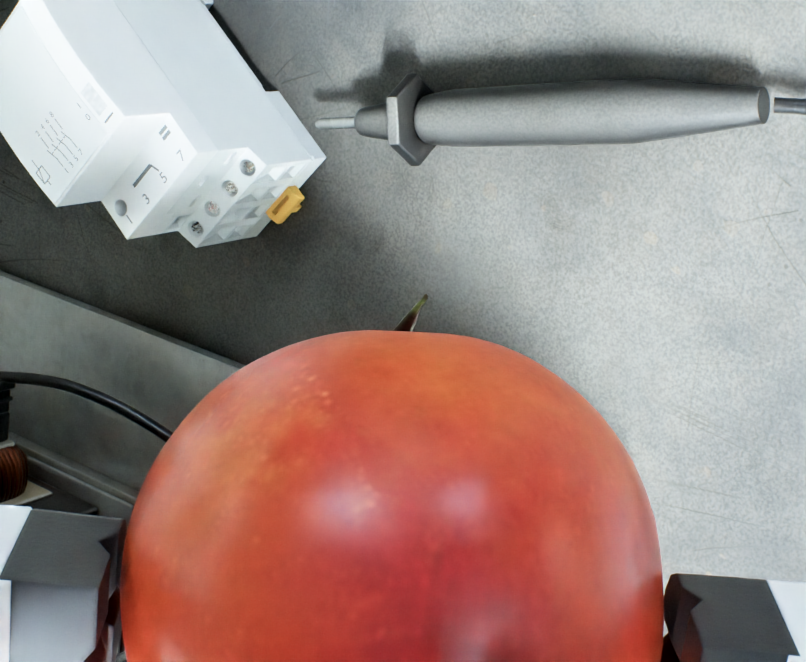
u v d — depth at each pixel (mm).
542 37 390
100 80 389
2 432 470
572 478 143
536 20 390
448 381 146
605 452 150
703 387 380
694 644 150
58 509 472
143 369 467
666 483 390
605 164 385
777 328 366
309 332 448
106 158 399
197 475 145
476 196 408
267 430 143
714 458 381
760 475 375
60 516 156
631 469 156
